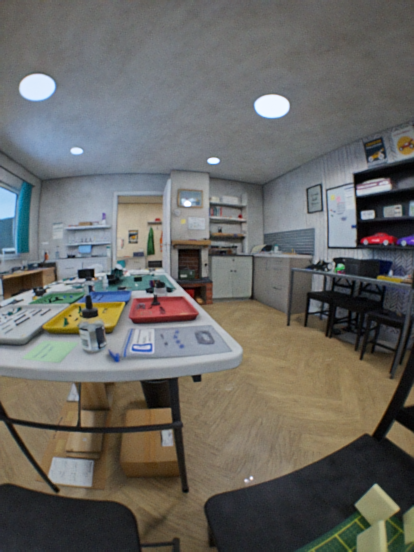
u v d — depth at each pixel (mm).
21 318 382
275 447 759
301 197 3040
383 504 111
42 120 1308
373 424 736
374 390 1020
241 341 2068
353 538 91
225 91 1370
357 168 1906
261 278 3596
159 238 6017
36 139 1606
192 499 503
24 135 1423
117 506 210
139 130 2003
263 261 3505
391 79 628
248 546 139
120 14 416
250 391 1241
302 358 1635
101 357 269
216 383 1348
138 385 1283
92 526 148
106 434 799
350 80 873
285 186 3404
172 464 598
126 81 1131
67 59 671
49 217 3061
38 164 2250
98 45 645
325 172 2444
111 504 211
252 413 1027
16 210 2293
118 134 2019
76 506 180
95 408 960
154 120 1828
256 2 375
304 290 2962
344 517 146
